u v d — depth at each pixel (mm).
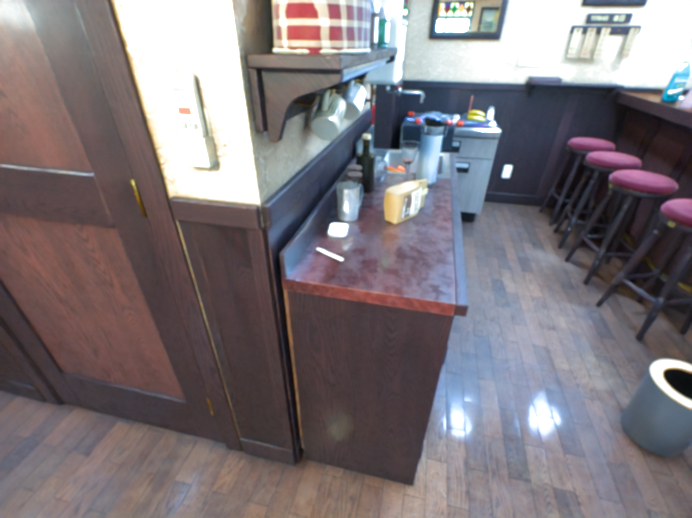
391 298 808
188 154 671
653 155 2432
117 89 652
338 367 992
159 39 598
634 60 2669
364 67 845
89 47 633
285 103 646
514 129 3100
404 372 940
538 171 3242
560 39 2699
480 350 1814
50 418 1468
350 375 999
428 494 1235
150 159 720
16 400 1540
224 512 1183
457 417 1489
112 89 654
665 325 1987
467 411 1514
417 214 1172
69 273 1025
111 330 1139
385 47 1209
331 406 1104
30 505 1195
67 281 1049
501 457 1348
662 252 2211
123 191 796
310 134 980
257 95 630
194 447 1370
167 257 864
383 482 1268
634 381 1656
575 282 2336
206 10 557
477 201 2937
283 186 821
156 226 817
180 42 592
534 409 1525
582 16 2598
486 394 1588
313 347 970
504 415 1499
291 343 983
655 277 2016
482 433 1430
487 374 1683
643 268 2363
